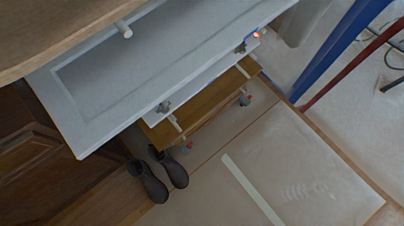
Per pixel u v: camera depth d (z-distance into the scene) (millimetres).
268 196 1343
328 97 1539
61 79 528
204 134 1471
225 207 1329
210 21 567
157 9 588
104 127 479
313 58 1101
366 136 1449
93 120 487
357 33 836
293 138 1452
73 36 358
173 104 847
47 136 730
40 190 943
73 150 465
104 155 1118
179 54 544
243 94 1426
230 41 543
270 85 1577
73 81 522
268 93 1557
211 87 1232
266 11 569
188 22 565
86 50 550
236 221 1304
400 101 1521
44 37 356
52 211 1189
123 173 1403
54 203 1129
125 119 484
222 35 549
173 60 539
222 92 1219
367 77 1582
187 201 1343
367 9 760
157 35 554
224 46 539
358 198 1331
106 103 505
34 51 347
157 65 533
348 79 1580
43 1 382
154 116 833
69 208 1344
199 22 564
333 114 1500
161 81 512
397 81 1433
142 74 525
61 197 1129
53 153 801
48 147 763
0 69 338
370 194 1337
